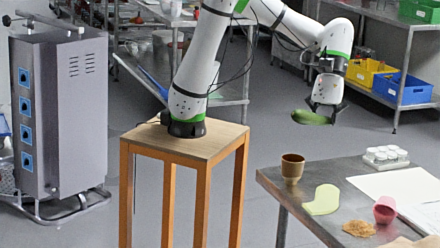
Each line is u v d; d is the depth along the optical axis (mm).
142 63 5829
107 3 6420
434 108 5704
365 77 5686
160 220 3728
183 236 3577
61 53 3333
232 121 5345
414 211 2011
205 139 2501
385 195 1967
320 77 2256
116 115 5309
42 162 3520
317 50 2370
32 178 3558
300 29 2364
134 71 5575
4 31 7787
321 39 2319
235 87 6237
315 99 2240
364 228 1903
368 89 5606
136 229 3616
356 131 5304
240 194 2723
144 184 4151
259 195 4105
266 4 2335
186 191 4095
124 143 2474
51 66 3364
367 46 6502
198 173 2362
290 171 2145
